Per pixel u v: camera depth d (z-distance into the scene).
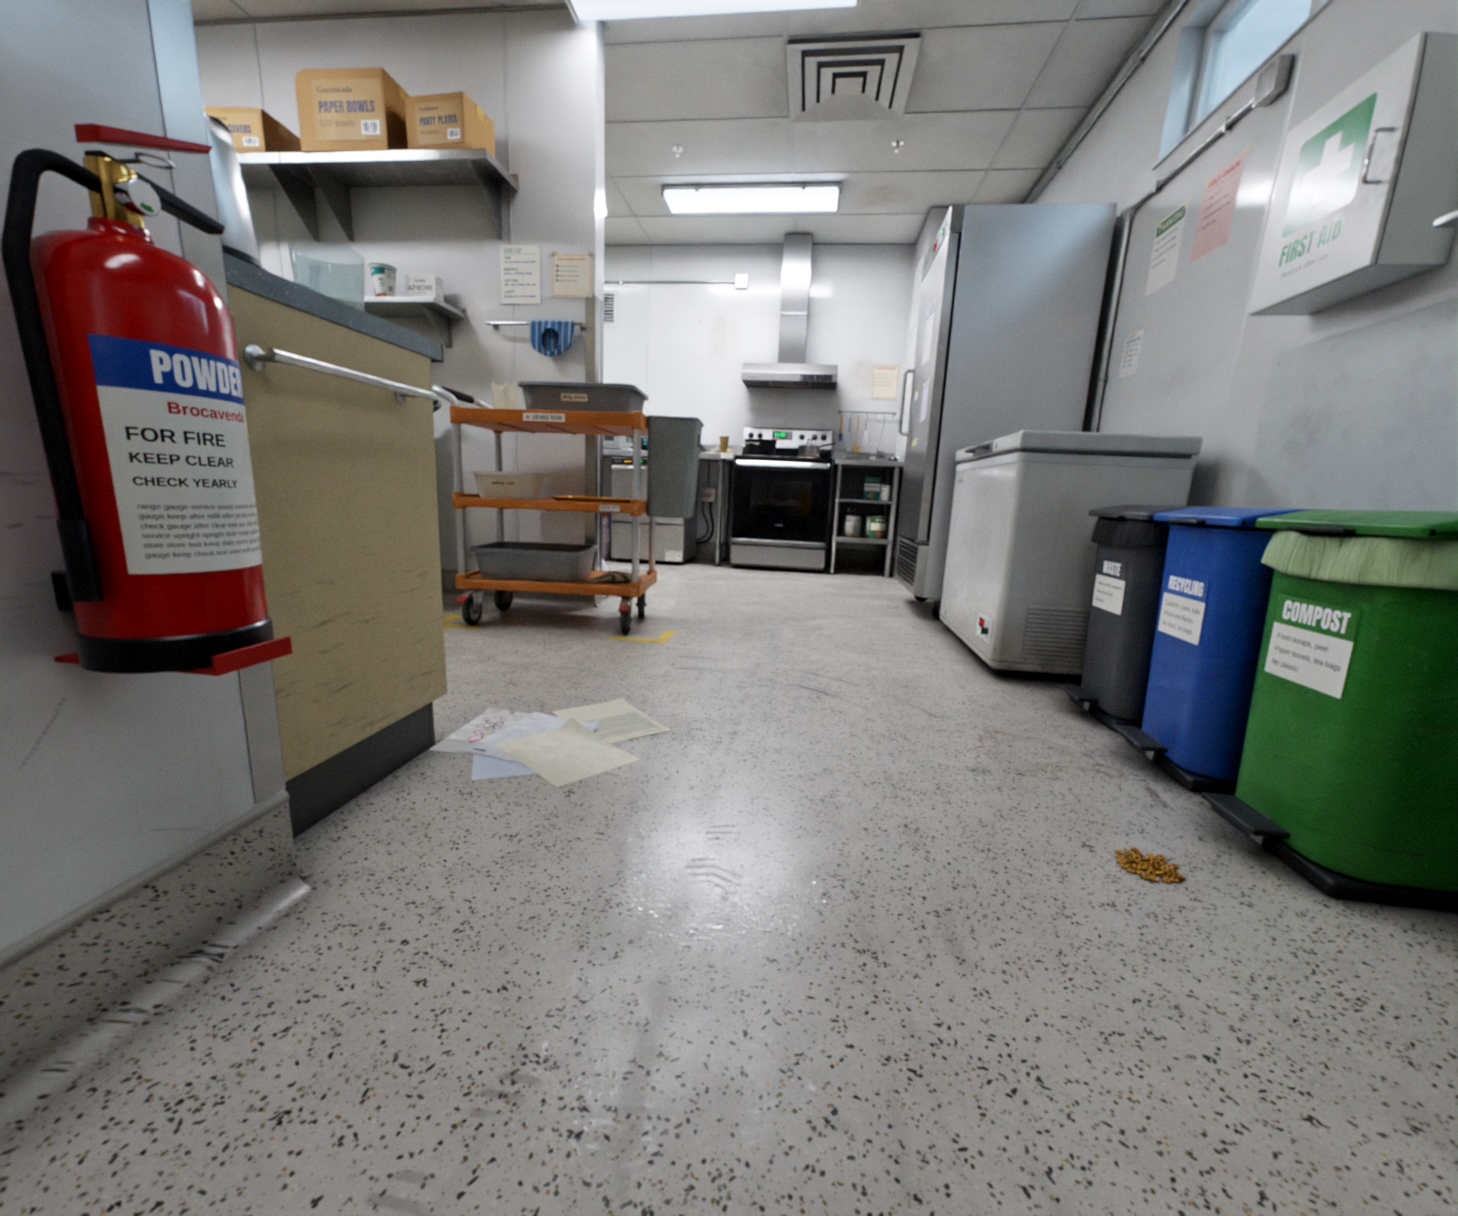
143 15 0.655
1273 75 1.836
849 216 4.549
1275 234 1.627
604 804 1.231
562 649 2.380
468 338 3.040
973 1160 0.590
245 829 0.841
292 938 0.835
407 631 1.330
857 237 4.911
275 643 0.655
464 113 2.559
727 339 5.332
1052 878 1.044
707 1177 0.565
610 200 4.465
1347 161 1.420
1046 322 2.878
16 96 0.558
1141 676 1.712
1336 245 1.433
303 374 1.008
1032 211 2.793
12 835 0.594
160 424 0.546
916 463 3.335
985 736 1.675
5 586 0.575
